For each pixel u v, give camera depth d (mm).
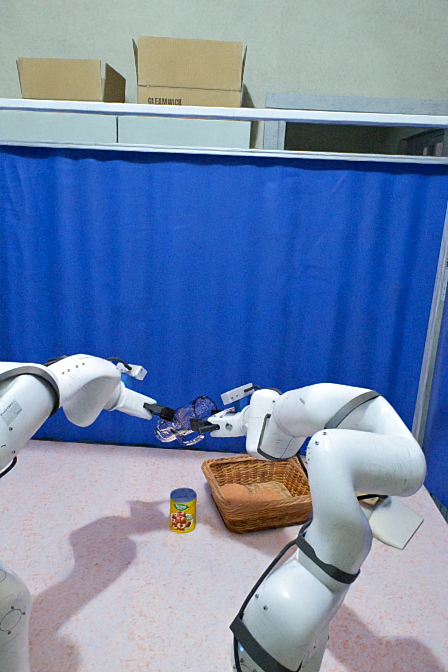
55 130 1688
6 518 1445
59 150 1633
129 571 1263
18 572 1243
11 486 1601
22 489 1588
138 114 1008
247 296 1726
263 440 997
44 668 997
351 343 1762
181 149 1588
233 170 1630
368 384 1803
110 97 1880
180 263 1710
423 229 1651
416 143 3775
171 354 1791
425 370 1735
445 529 1488
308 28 2079
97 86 1798
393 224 1651
